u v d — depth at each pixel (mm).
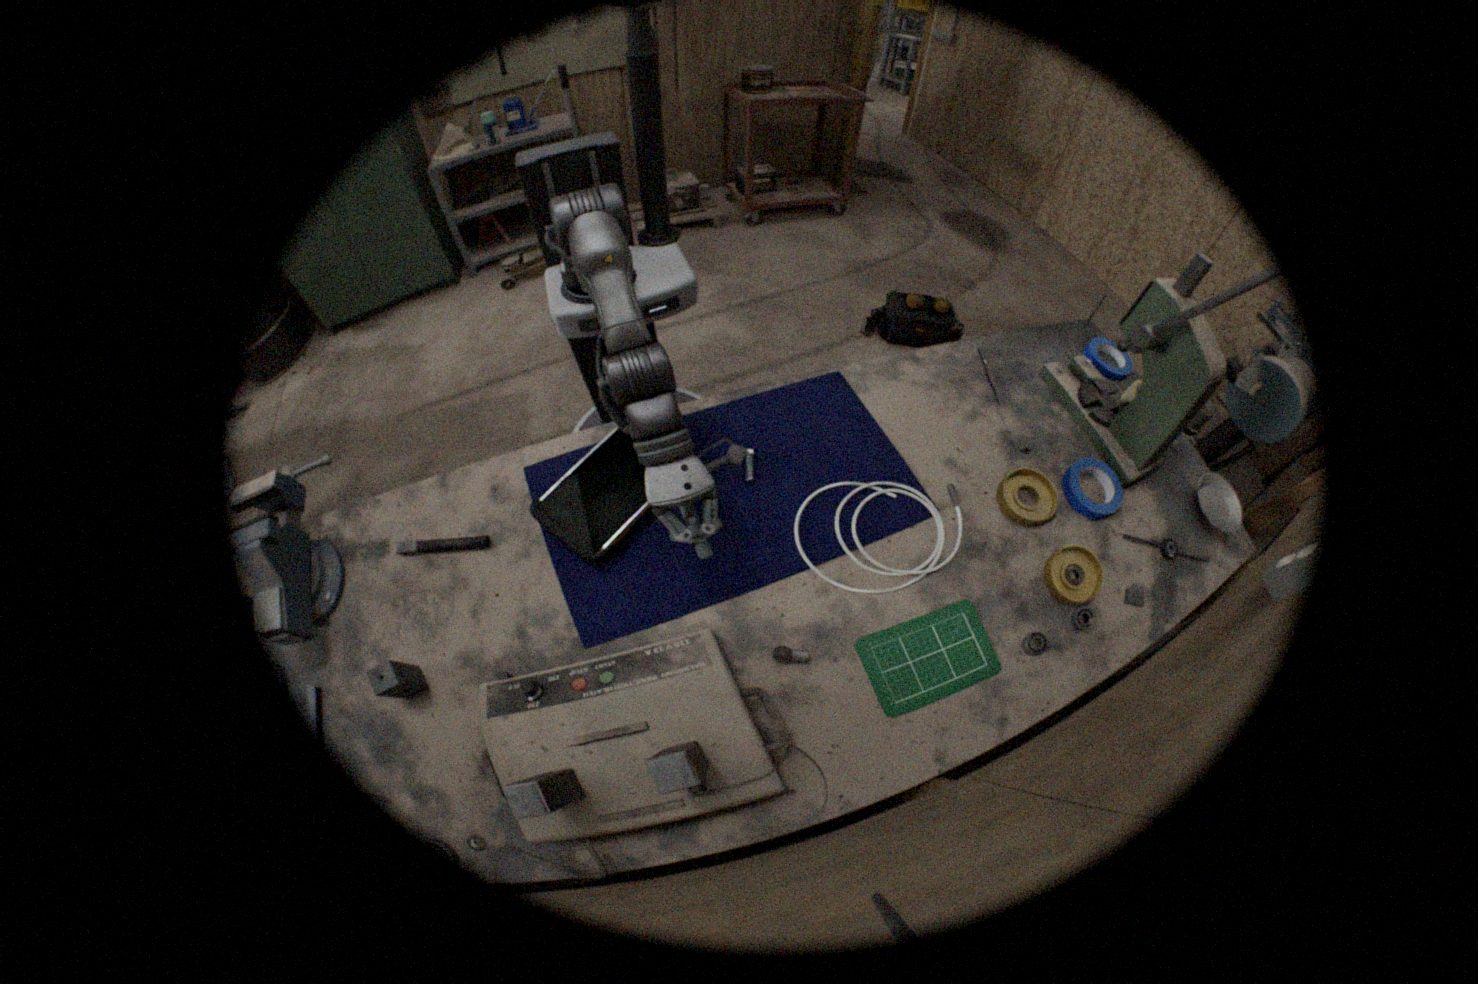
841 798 520
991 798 383
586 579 655
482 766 499
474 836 432
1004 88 2416
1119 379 914
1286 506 1144
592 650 607
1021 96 2340
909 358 898
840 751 556
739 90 1997
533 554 670
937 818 389
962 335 2205
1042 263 2641
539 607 631
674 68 1917
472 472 731
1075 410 839
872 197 2870
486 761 463
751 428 796
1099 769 323
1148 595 674
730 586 665
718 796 451
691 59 1891
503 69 1498
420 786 463
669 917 288
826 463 771
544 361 1999
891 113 4065
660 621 633
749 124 1917
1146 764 278
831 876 323
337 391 1885
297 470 608
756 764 474
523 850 439
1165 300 582
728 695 515
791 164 2810
